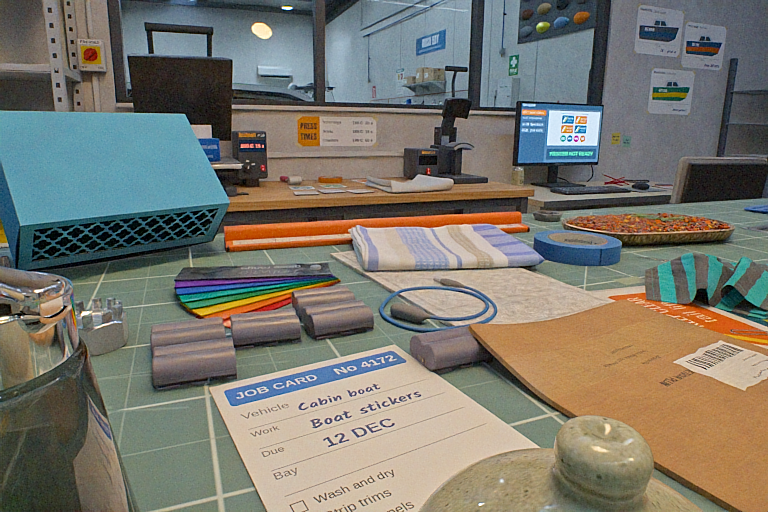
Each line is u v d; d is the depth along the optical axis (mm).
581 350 393
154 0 14809
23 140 575
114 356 384
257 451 273
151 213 610
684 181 1977
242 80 16381
